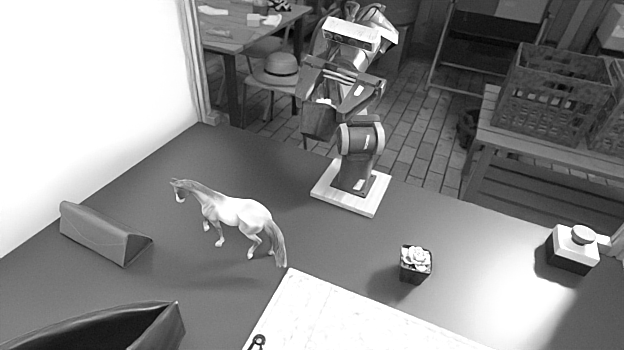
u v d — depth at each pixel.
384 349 0.570
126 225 0.743
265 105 2.744
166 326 0.475
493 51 3.393
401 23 3.085
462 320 0.620
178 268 0.670
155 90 0.880
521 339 0.599
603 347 0.596
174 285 0.642
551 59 3.196
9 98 0.597
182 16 0.878
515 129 1.533
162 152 0.941
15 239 0.681
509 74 1.575
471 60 3.499
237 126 1.933
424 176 2.177
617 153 1.424
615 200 1.816
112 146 0.816
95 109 0.748
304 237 0.744
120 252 0.653
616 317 0.640
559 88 3.175
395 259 0.713
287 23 1.981
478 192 1.818
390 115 2.728
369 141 0.758
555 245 0.711
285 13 2.085
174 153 0.940
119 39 0.747
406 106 2.852
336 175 0.877
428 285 0.671
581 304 0.657
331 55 0.837
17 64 0.592
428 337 0.589
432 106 2.876
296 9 2.160
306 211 0.802
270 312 0.608
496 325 0.616
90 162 0.777
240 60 3.378
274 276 0.668
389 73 3.330
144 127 0.885
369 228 0.773
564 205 1.757
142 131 0.883
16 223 0.673
